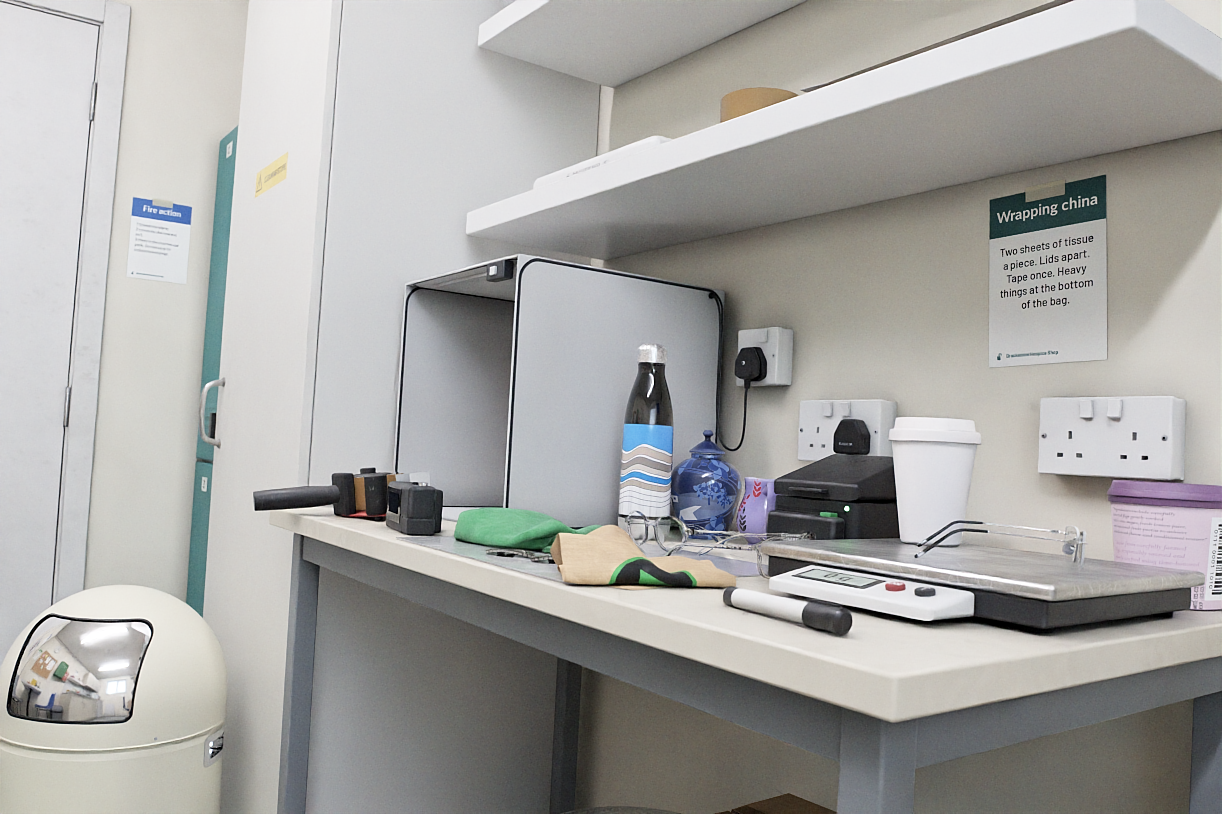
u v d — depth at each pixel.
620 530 0.939
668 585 0.865
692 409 1.517
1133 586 0.758
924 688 0.571
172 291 2.569
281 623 1.602
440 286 1.609
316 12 1.689
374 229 1.665
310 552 1.467
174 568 2.565
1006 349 1.176
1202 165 1.004
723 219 1.502
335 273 1.624
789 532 1.111
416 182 1.710
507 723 1.805
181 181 2.584
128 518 2.501
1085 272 1.101
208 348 2.556
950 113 0.993
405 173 1.698
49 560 2.395
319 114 1.631
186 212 2.590
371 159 1.662
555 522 1.058
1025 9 1.185
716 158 1.192
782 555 0.909
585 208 1.479
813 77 1.470
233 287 2.004
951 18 1.273
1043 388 1.134
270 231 1.814
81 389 2.428
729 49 1.633
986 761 1.157
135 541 2.510
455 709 1.744
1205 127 0.985
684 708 1.606
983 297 1.208
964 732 0.652
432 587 1.123
